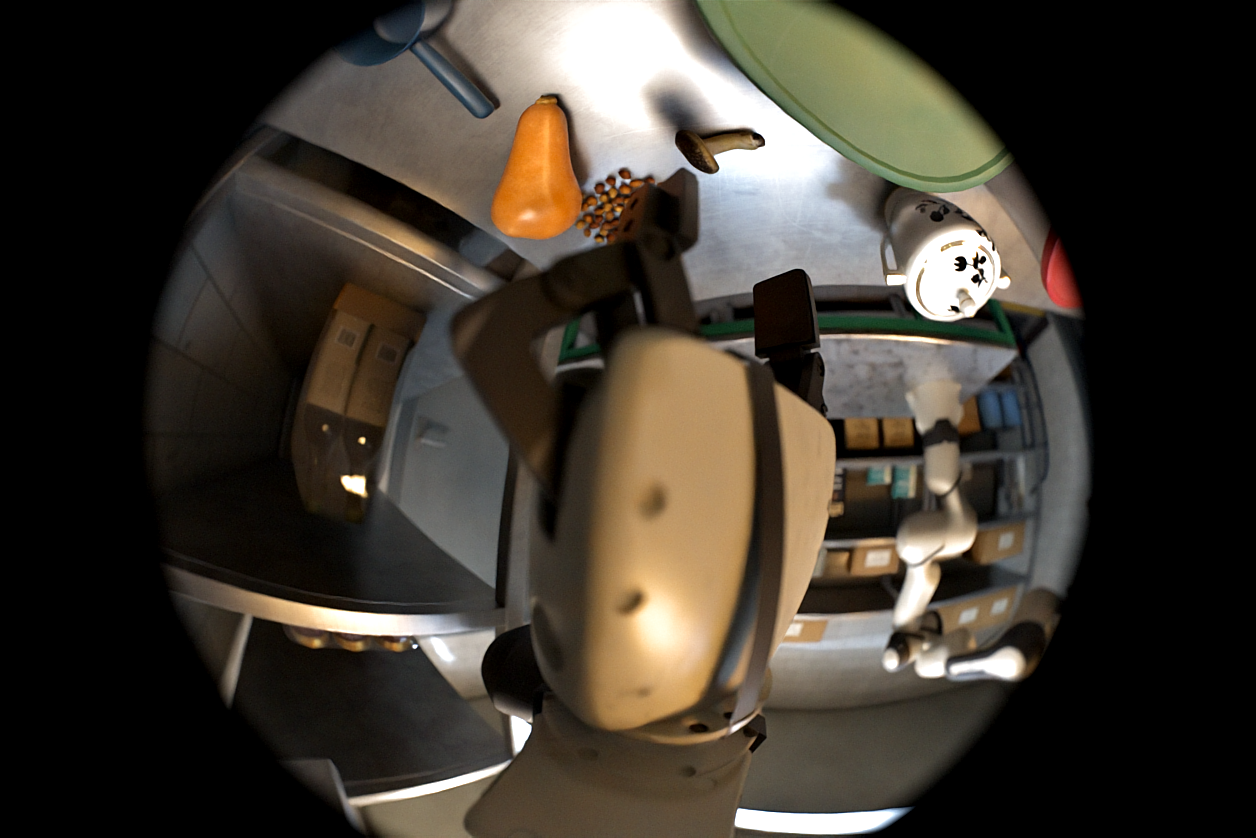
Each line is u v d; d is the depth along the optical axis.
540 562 0.059
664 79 0.063
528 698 0.122
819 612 0.893
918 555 0.297
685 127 0.103
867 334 0.316
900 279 0.100
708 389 0.052
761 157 0.111
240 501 0.104
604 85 0.072
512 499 0.299
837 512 1.039
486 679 0.135
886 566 0.785
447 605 0.227
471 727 0.244
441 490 1.219
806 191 0.125
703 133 0.105
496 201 0.137
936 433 0.320
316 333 0.306
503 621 0.263
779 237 0.185
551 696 0.072
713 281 0.270
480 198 0.173
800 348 0.098
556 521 0.068
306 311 0.227
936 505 0.879
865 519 1.217
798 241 0.181
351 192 0.261
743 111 0.075
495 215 0.145
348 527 0.315
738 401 0.056
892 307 1.002
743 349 0.462
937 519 0.281
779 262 0.216
